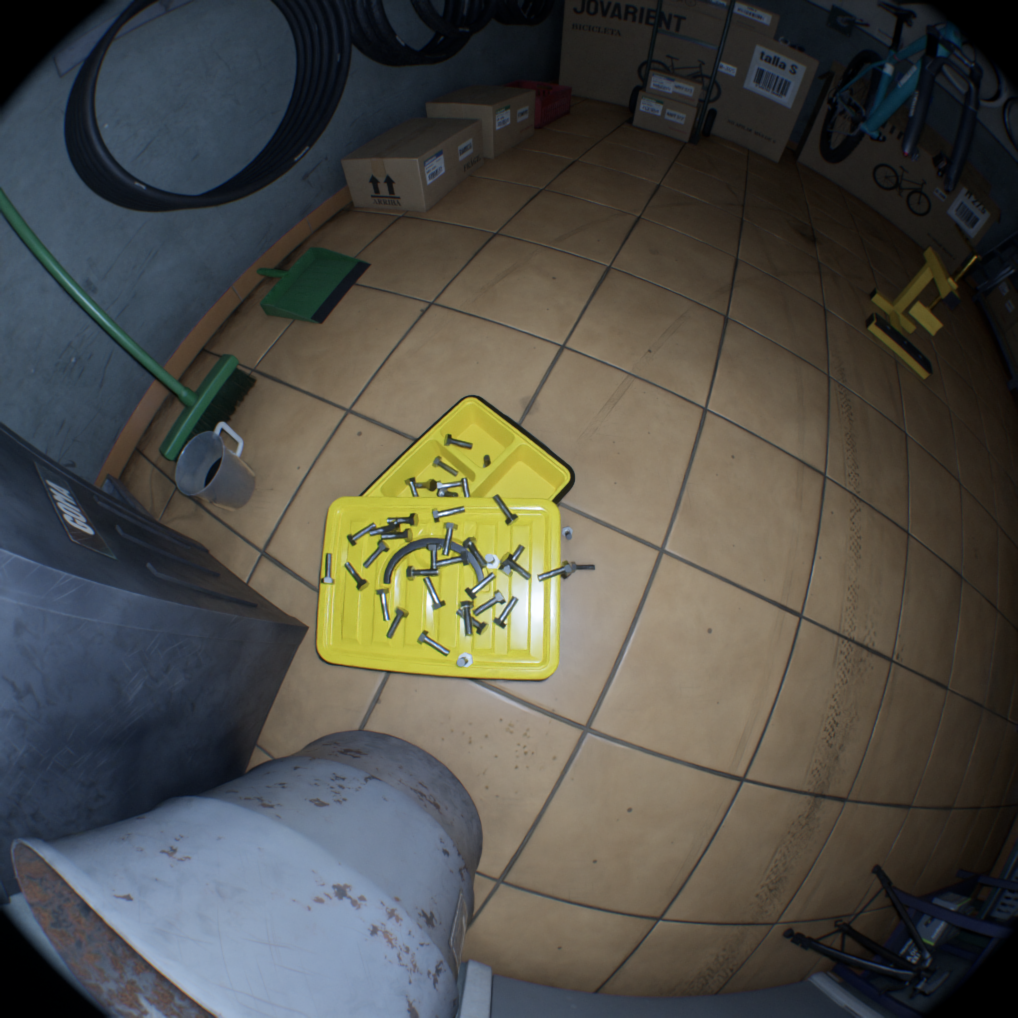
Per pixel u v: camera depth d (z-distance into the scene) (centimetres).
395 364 81.1
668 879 48.8
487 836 52.7
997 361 104.7
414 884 25.3
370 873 22.9
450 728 59.1
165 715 30.5
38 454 25.6
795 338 87.8
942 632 61.6
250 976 6.5
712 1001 30.8
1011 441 84.9
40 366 38.1
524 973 40.9
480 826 52.1
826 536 70.0
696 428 77.1
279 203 81.6
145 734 27.0
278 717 58.0
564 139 124.6
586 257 93.7
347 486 72.1
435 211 101.4
